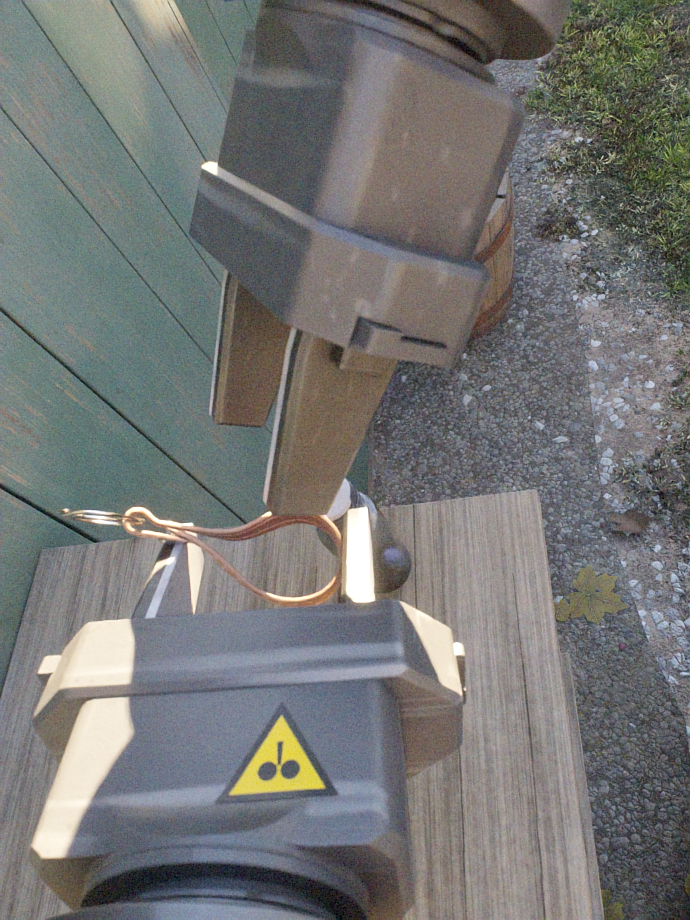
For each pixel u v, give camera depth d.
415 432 1.461
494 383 1.455
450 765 0.319
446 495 1.357
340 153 0.139
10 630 0.452
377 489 1.421
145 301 0.674
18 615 0.461
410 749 0.180
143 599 0.206
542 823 0.294
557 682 0.322
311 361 0.168
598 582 1.165
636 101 1.740
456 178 0.151
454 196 0.153
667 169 1.591
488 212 0.163
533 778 0.305
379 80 0.133
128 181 0.675
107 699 0.165
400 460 1.438
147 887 0.129
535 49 0.167
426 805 0.314
